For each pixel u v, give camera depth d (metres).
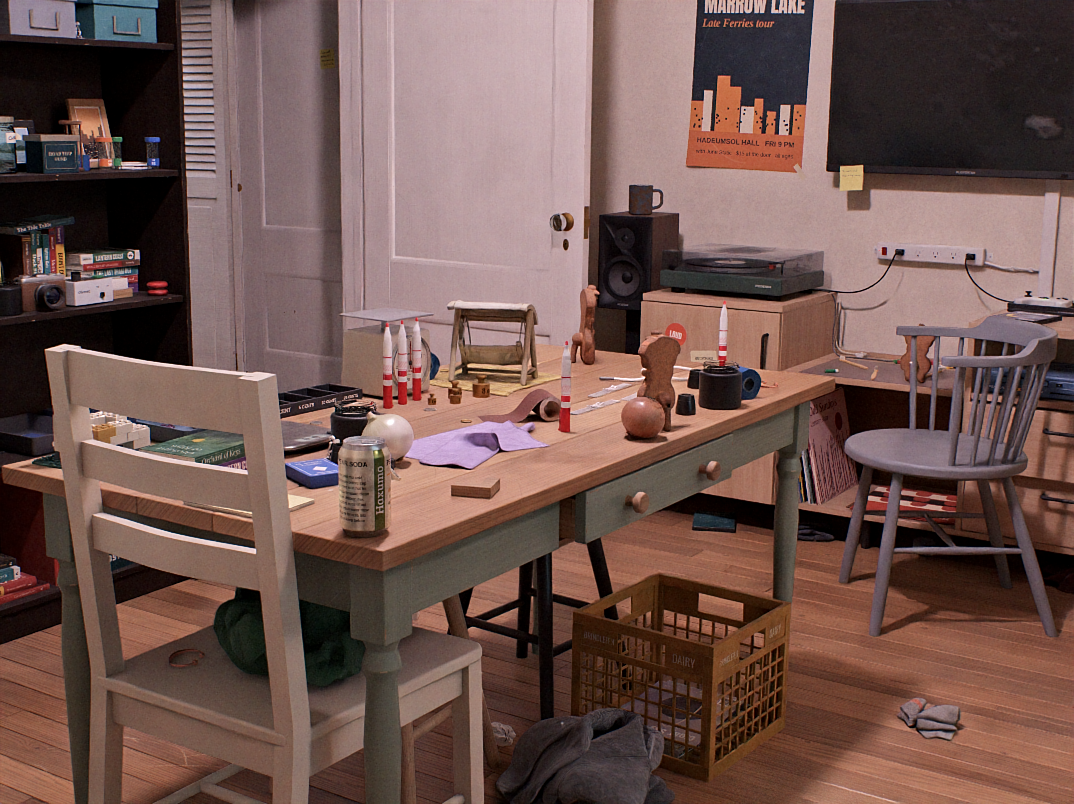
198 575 1.945
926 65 4.378
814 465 4.380
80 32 3.502
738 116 4.835
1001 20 4.237
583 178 4.381
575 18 4.310
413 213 4.803
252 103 6.028
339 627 2.168
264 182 6.076
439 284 4.772
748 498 4.479
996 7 4.239
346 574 1.947
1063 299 4.237
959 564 4.214
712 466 2.512
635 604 3.142
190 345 3.864
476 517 1.971
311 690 2.085
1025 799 2.766
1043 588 3.624
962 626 3.702
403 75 4.736
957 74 4.332
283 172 6.009
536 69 4.432
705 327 4.467
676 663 2.819
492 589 3.941
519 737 3.012
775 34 4.716
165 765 2.863
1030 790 2.804
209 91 5.782
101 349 3.987
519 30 4.446
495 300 4.648
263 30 5.946
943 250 4.495
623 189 5.123
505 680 3.312
